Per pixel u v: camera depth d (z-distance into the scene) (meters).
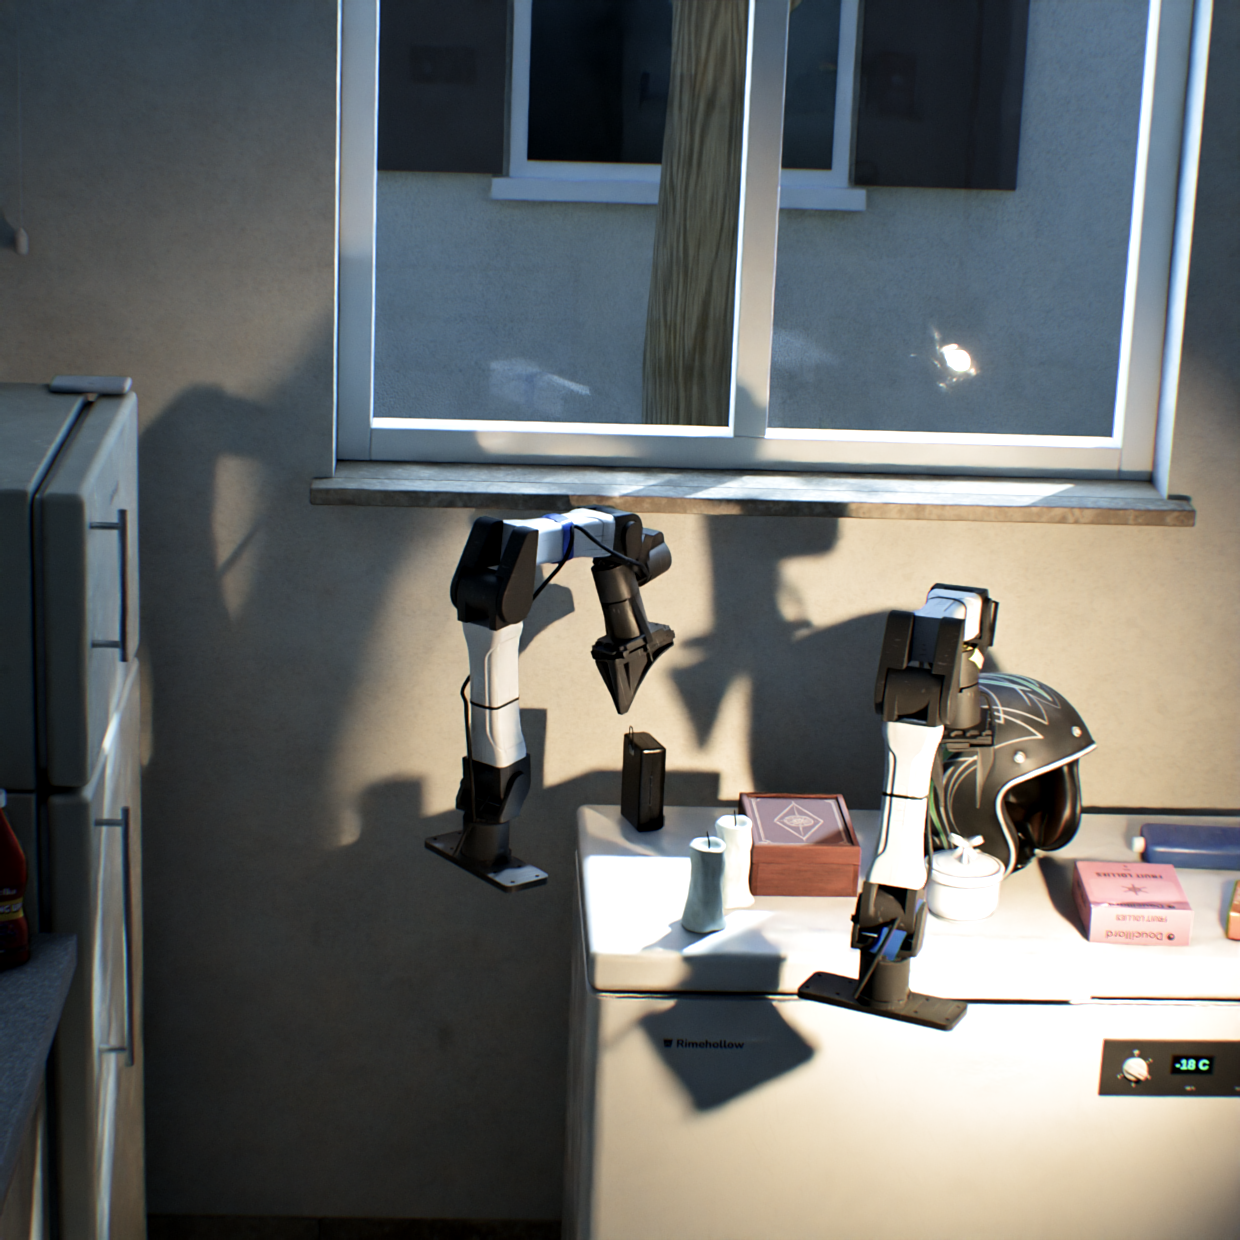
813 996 3.559
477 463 4.298
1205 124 4.095
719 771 4.350
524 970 4.431
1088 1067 3.762
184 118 4.034
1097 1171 3.807
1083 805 4.391
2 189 4.052
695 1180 3.786
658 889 3.883
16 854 3.387
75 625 3.435
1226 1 4.046
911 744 3.501
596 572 4.017
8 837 3.382
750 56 4.152
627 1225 3.801
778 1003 3.717
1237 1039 3.760
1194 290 4.165
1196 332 4.183
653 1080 3.741
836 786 4.365
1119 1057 3.757
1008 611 4.295
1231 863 4.009
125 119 4.031
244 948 4.402
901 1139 3.781
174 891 4.370
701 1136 3.768
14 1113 3.073
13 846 3.386
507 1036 4.462
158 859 4.354
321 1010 4.437
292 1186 4.522
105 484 3.586
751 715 4.326
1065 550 4.271
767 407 4.293
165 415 4.156
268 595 4.241
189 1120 4.482
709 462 4.313
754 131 4.172
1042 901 3.891
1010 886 3.937
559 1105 4.500
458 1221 4.541
